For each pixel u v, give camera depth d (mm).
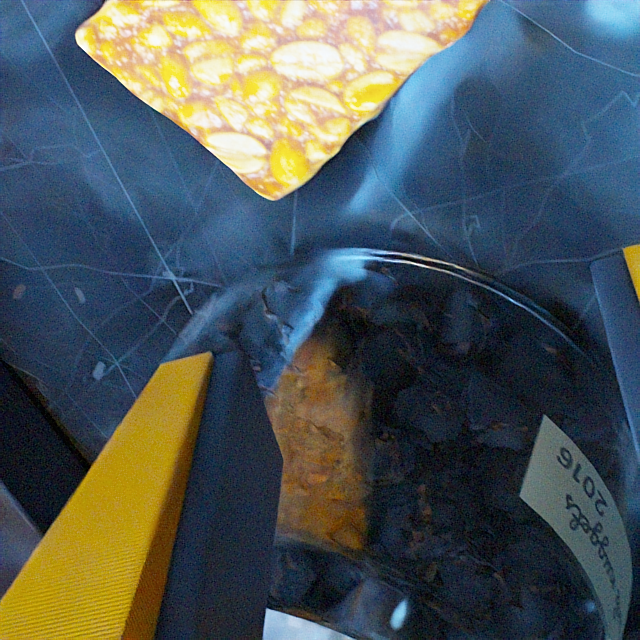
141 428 90
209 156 301
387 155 290
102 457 88
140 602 73
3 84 304
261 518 91
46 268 327
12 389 343
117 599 72
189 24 268
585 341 301
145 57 275
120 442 89
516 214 290
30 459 341
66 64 298
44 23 294
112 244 319
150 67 276
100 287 326
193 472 86
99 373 339
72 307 331
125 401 342
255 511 90
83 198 314
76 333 335
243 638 80
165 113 281
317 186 298
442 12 255
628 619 338
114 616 71
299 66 267
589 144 277
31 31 295
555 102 275
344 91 268
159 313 325
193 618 73
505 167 285
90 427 349
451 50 275
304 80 269
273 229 306
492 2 267
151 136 302
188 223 311
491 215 291
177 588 76
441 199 292
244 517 87
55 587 75
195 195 307
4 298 335
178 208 309
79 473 352
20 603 75
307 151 277
